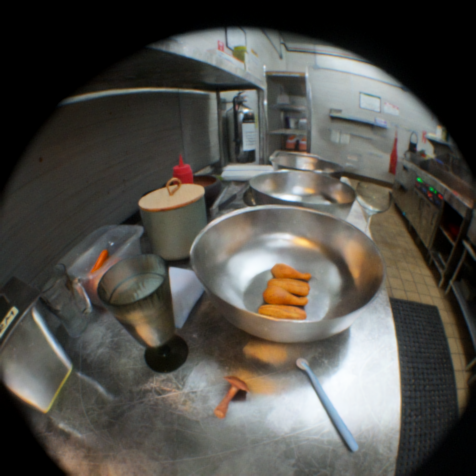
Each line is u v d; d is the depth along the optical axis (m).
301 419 0.251
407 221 2.715
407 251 2.106
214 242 0.417
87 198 0.494
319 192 0.695
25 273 0.344
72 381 0.281
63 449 0.187
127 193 0.646
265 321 0.253
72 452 0.188
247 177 0.929
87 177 0.469
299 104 3.469
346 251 0.417
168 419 0.255
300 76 1.536
